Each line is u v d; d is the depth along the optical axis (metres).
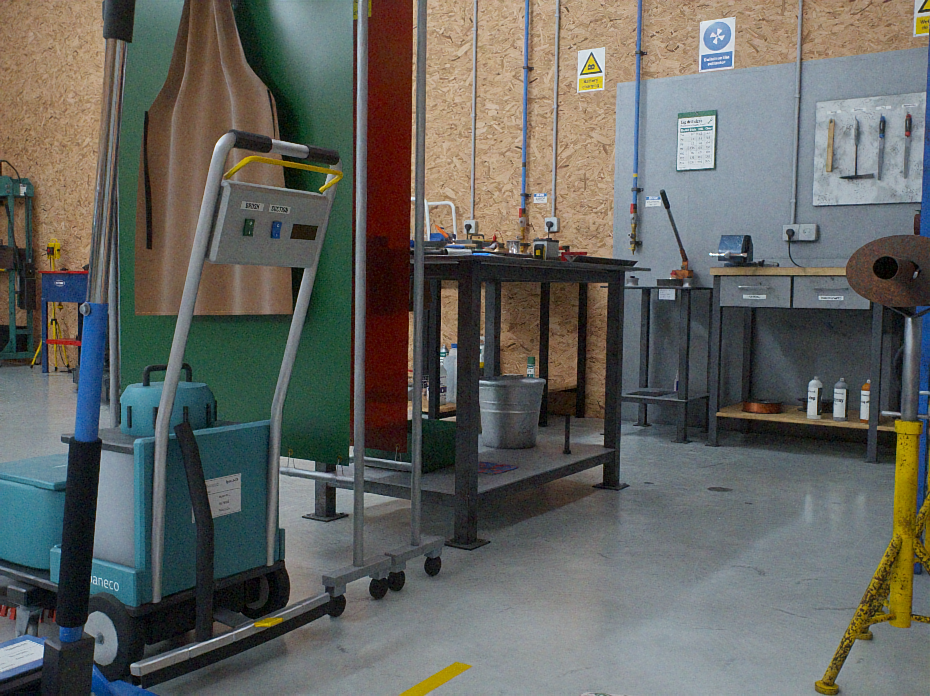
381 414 2.469
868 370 4.846
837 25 4.857
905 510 1.854
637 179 5.498
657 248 5.448
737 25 5.139
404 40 2.378
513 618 2.175
